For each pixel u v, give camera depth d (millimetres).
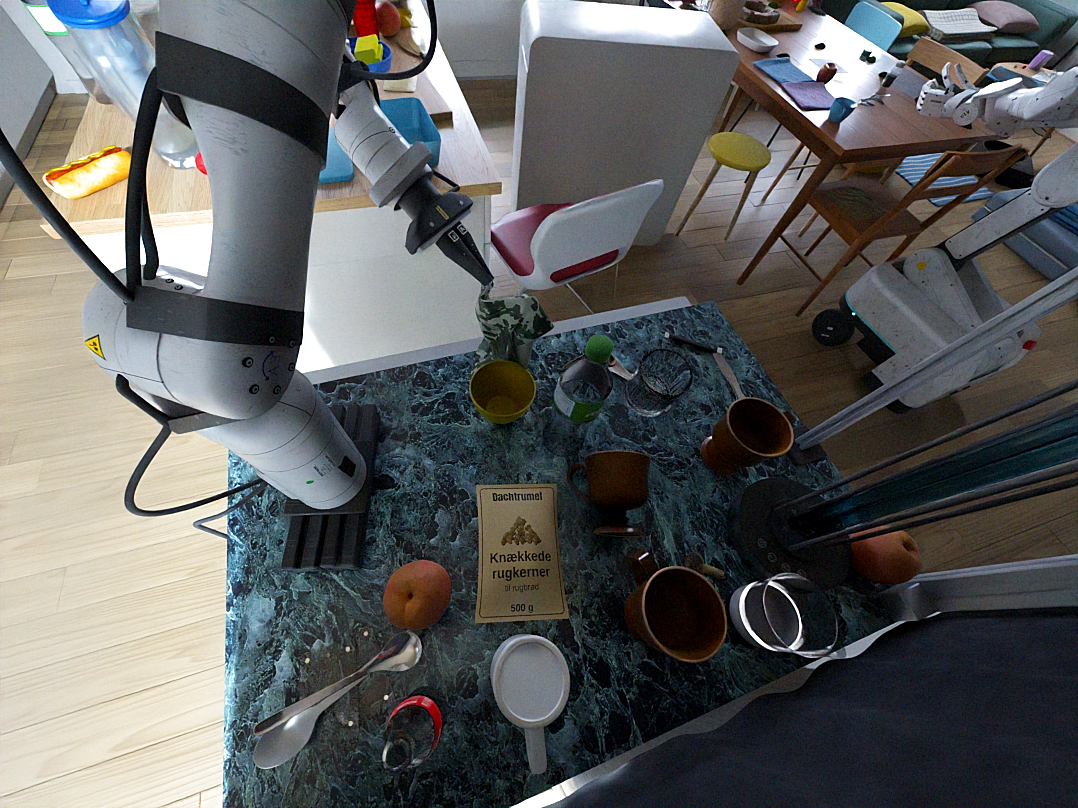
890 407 1765
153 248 249
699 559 535
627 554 562
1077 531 1608
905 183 2836
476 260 565
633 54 1480
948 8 3369
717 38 1538
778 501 571
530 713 390
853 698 423
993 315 1609
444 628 499
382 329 1252
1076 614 410
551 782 436
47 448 1431
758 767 353
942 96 1521
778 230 1866
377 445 611
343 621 494
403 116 980
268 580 509
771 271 2244
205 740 1084
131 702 1110
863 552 541
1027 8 3306
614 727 464
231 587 502
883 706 387
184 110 234
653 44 1459
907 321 1619
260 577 510
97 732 1074
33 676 1120
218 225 233
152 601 1230
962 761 269
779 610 538
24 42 2268
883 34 2177
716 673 499
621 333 763
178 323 236
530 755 424
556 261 1323
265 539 532
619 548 565
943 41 3079
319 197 848
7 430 1451
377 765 431
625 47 1460
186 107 225
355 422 583
